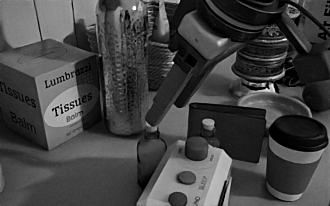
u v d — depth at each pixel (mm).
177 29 329
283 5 295
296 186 450
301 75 284
